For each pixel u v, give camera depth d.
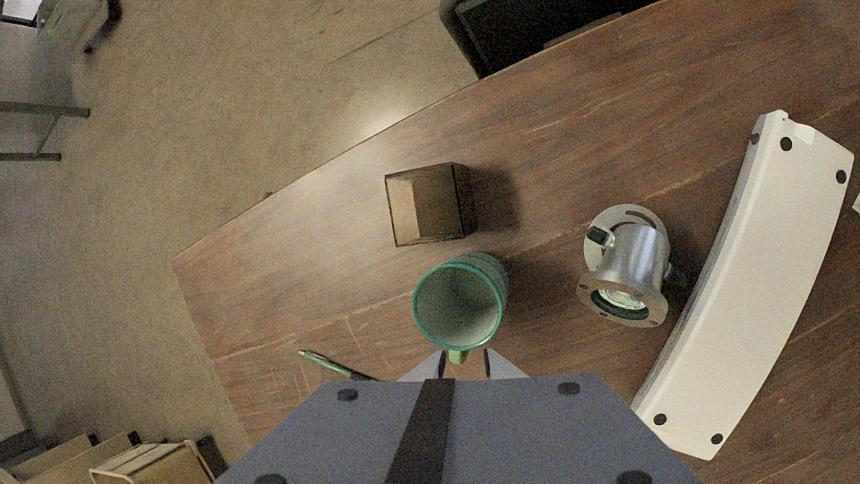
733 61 0.354
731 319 0.303
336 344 0.547
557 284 0.445
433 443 0.070
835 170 0.254
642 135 0.400
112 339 2.061
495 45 0.504
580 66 0.413
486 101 0.451
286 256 0.559
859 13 0.272
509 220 0.456
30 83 2.383
